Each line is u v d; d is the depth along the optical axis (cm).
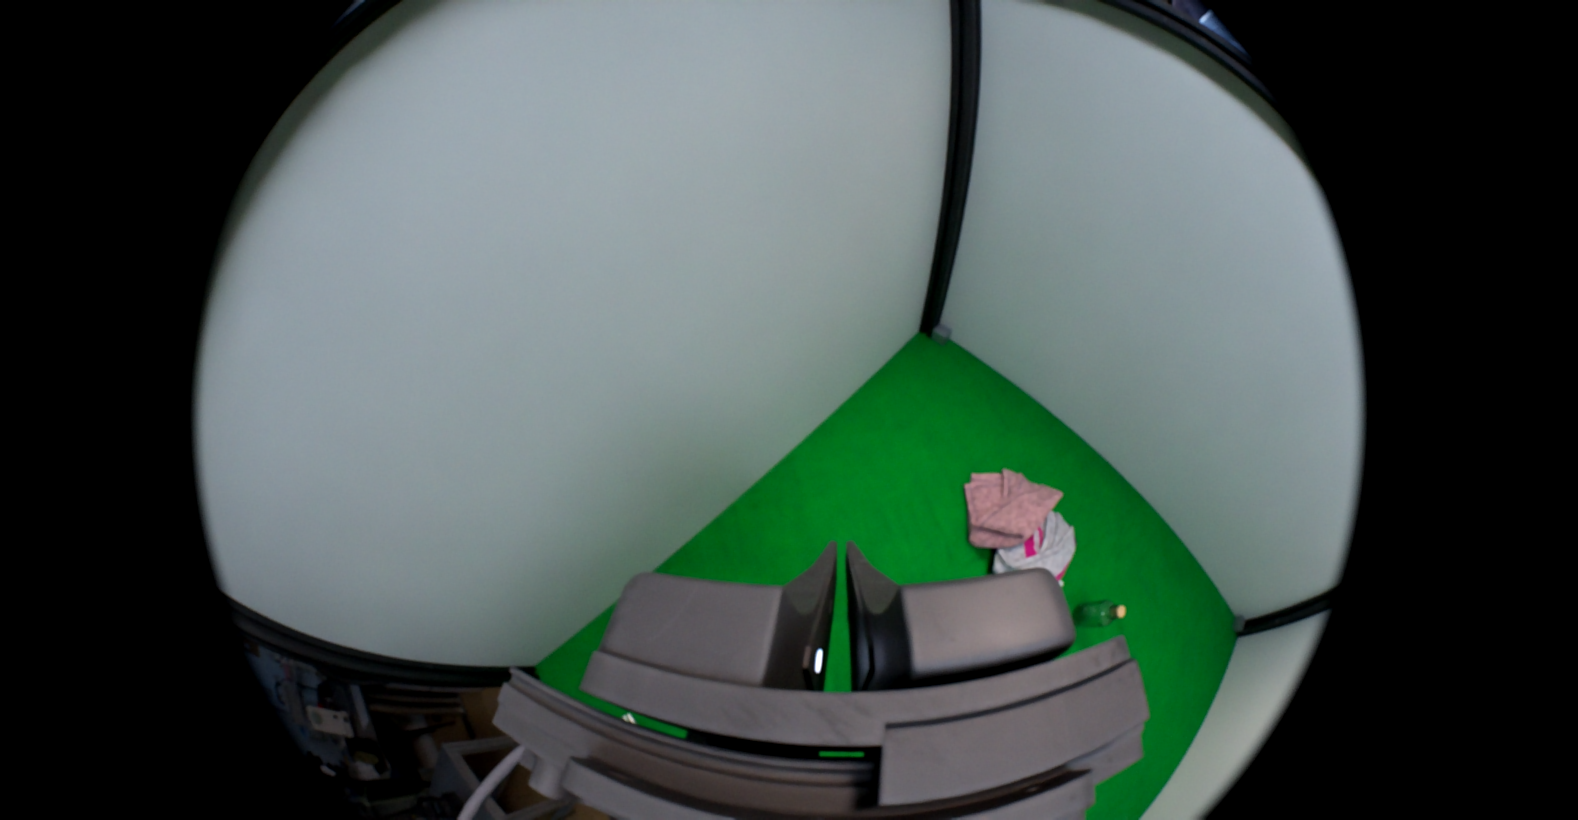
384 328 9.4
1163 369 25.9
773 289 30.1
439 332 12.4
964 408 53.5
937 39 18.9
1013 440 48.8
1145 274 22.5
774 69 15.5
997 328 50.1
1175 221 15.0
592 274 18.1
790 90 17.3
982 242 41.8
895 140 26.8
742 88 15.5
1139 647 24.2
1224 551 19.1
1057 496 37.9
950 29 18.2
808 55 15.7
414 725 56.5
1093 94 13.7
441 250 10.3
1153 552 31.4
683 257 21.9
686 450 35.8
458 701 81.3
